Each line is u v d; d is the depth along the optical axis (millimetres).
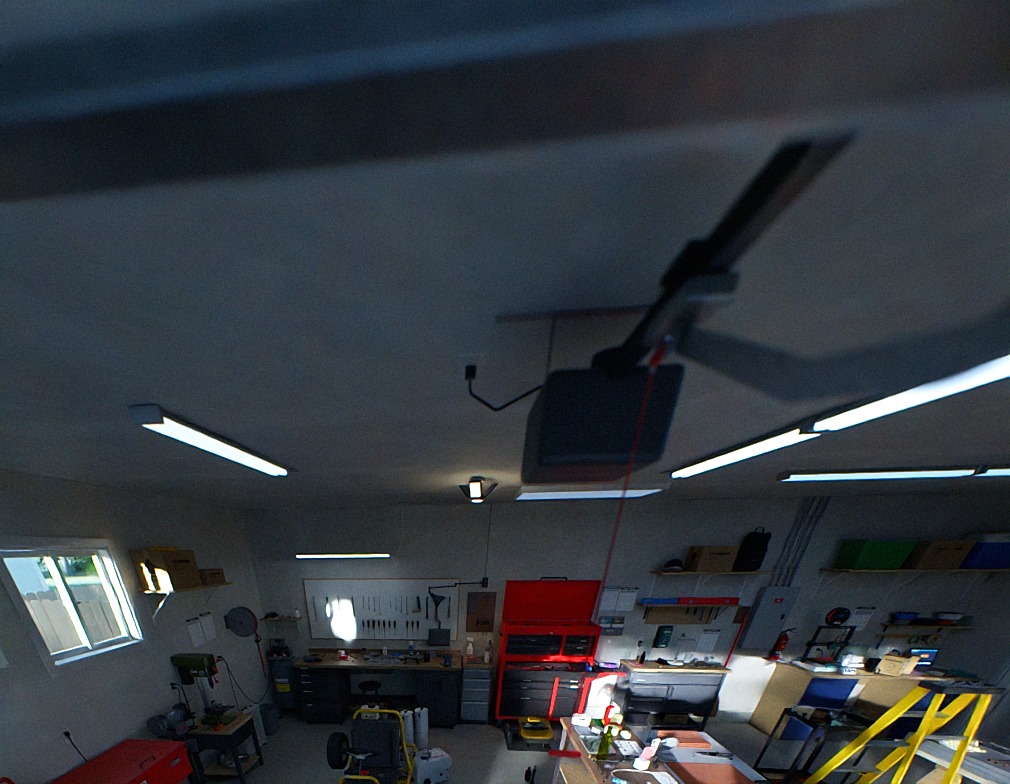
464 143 190
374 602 5241
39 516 2558
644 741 3317
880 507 4218
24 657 2511
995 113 196
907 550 4100
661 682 5017
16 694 2475
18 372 1093
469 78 164
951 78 166
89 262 680
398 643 5557
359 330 902
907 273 732
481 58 157
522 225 612
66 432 1649
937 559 4116
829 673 4647
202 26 159
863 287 770
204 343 951
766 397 1345
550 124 182
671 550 4626
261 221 599
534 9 149
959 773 2922
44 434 1674
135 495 3297
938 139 488
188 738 4026
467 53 156
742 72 163
